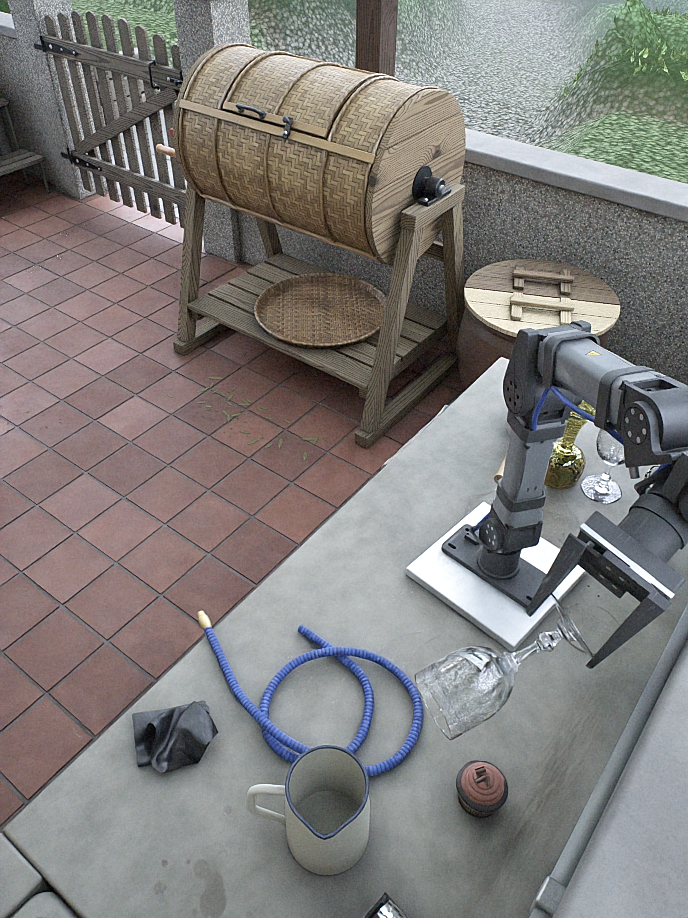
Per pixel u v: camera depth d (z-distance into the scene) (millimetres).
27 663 2000
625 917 498
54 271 3590
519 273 2426
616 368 783
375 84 2218
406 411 2789
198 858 902
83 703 1914
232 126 2370
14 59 3935
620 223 2417
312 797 953
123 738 1014
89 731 1861
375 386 2549
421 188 2318
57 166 4160
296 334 2793
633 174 2425
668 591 661
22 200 4192
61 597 2161
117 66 3418
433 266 2977
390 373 2554
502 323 2254
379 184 2143
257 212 2579
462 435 1492
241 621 1157
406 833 926
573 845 599
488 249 2777
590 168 2460
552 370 866
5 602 2147
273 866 896
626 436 730
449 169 2439
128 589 2185
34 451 2630
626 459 737
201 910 860
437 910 863
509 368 949
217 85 2403
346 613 1170
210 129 2422
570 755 1002
